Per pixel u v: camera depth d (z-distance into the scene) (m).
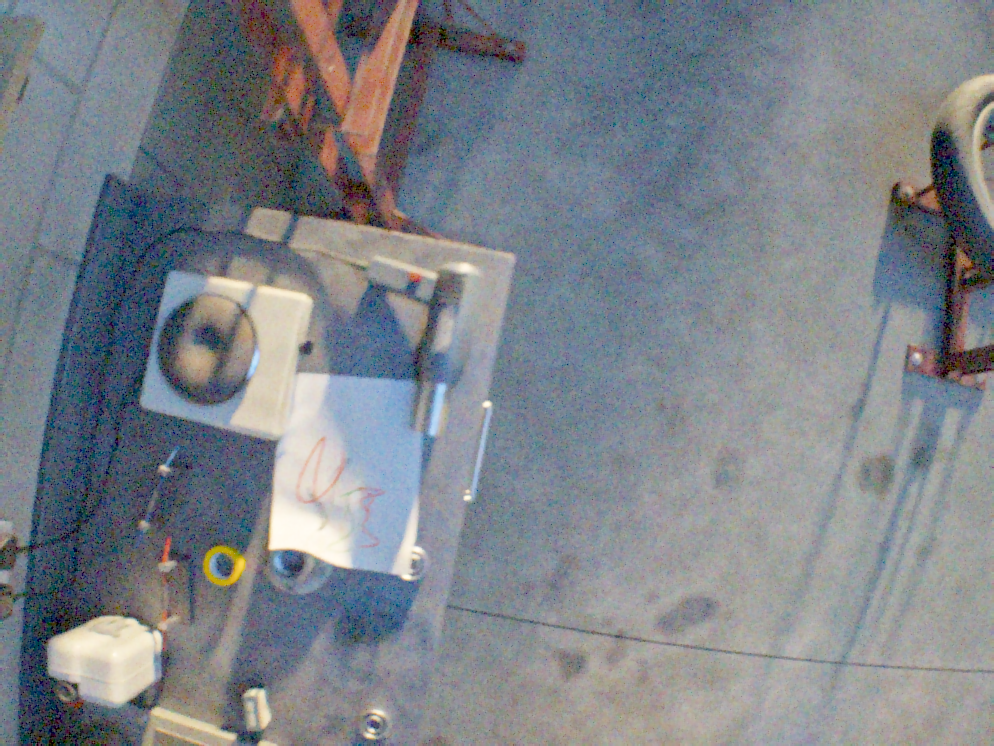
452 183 2.086
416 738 1.094
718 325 2.058
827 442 2.033
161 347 1.068
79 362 1.084
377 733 1.081
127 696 0.943
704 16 2.138
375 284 1.119
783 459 2.029
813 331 2.059
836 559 2.005
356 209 1.760
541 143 2.097
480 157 2.093
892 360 2.054
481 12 2.132
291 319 1.087
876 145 2.109
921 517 2.015
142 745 1.059
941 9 2.159
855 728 1.961
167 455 1.127
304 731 1.093
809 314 2.063
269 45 0.968
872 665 1.980
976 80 1.701
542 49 2.123
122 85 1.051
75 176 0.989
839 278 2.072
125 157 1.126
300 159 2.091
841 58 2.133
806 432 2.035
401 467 1.127
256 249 1.154
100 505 1.119
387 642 1.106
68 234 1.009
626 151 2.097
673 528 2.012
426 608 1.111
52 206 0.948
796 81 2.123
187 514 1.120
